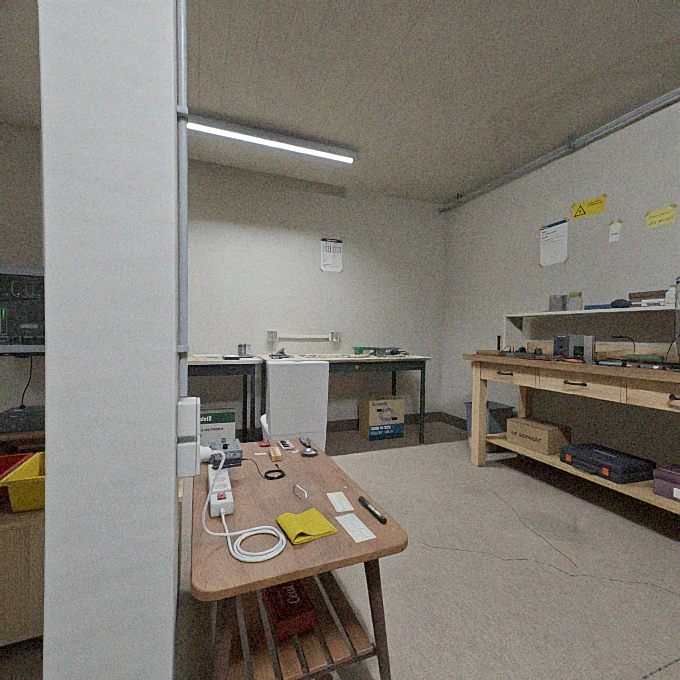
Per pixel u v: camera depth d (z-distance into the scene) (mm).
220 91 2036
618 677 1013
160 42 662
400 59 1781
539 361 2032
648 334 2091
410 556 1519
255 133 2391
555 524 1798
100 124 631
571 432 2509
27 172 2461
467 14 1533
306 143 2524
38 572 1043
